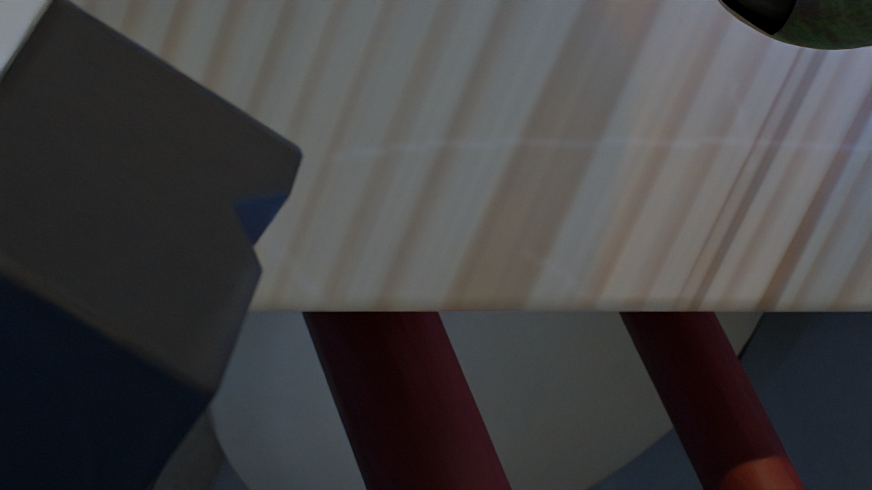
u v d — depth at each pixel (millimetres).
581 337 836
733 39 257
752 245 280
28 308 61
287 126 235
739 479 322
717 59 258
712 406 329
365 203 246
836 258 289
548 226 261
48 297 61
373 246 251
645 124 259
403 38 235
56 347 61
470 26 238
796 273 287
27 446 63
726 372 333
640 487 1071
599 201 263
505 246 260
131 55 72
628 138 259
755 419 328
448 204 252
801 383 982
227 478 1372
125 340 61
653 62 253
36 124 66
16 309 61
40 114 67
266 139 73
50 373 62
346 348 291
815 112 270
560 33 244
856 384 954
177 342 62
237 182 70
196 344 63
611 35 248
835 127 274
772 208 277
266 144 73
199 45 224
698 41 254
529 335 823
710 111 262
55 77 68
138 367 61
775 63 262
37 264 61
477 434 283
